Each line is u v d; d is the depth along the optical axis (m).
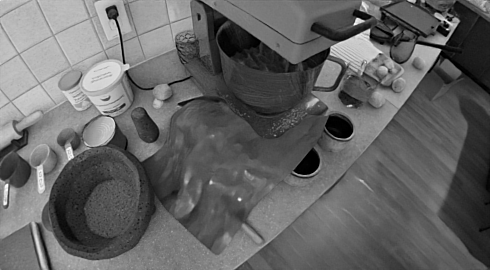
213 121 0.436
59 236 0.225
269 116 0.495
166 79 0.618
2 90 0.363
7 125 0.372
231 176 0.397
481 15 1.847
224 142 0.410
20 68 0.381
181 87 0.601
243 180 0.402
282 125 0.486
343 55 0.724
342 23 0.301
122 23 0.500
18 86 0.398
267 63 0.502
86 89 0.438
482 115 1.920
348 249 1.096
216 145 0.411
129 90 0.528
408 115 1.813
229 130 0.427
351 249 1.095
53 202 0.258
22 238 0.258
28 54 0.381
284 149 0.415
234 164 0.392
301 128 0.473
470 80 2.362
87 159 0.325
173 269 0.319
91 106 0.533
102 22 0.459
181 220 0.378
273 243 1.115
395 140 1.623
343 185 1.365
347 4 0.278
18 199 0.331
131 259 0.317
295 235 1.150
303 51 0.281
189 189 0.397
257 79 0.357
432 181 1.386
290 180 0.408
